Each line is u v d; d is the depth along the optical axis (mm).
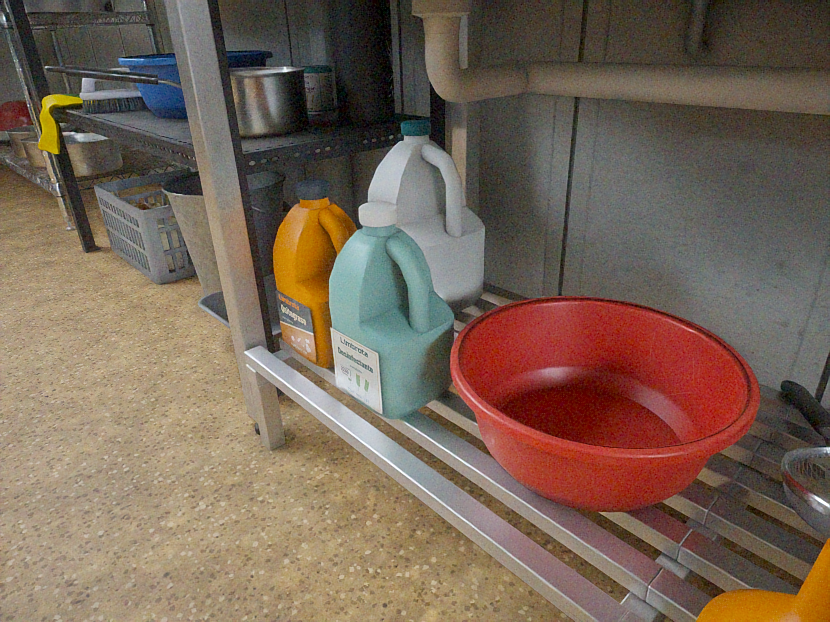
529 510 555
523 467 537
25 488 834
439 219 891
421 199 873
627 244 972
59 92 3277
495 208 1166
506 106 1064
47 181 1907
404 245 634
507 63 779
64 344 1221
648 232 937
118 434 941
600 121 936
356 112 1049
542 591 485
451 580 676
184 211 1227
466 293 917
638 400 691
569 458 491
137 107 1362
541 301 712
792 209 773
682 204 881
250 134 954
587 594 467
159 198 2275
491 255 1217
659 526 527
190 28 659
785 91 546
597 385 720
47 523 773
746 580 474
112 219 1627
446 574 683
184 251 1508
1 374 1119
